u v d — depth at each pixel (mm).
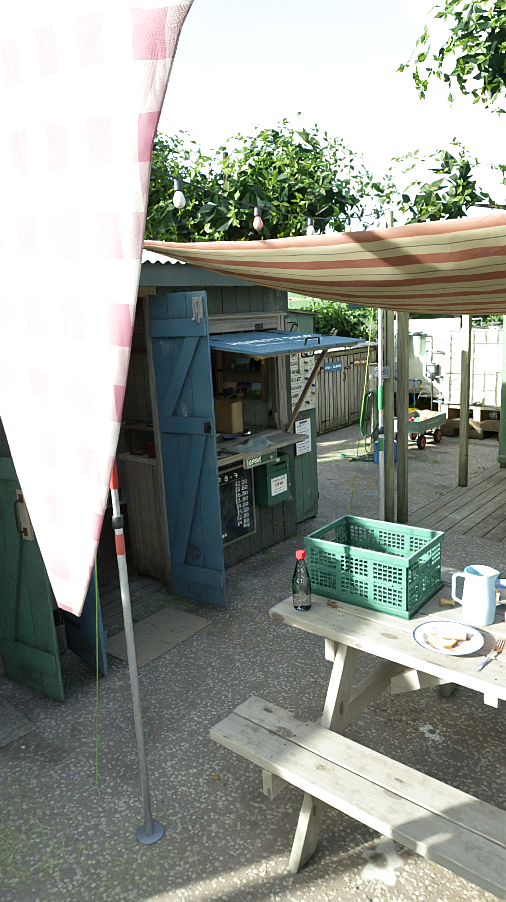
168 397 3778
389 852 2136
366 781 1865
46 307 181
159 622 3820
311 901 1974
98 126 153
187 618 3852
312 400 5316
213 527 3828
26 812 2395
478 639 2010
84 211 163
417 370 9961
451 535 5005
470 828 1681
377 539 2562
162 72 137
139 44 139
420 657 1958
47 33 157
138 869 2122
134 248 155
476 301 1486
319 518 5579
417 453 7808
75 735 2826
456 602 2309
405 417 5141
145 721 2898
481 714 2822
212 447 3697
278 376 4777
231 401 5015
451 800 1777
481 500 5841
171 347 3707
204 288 4113
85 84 152
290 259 1502
